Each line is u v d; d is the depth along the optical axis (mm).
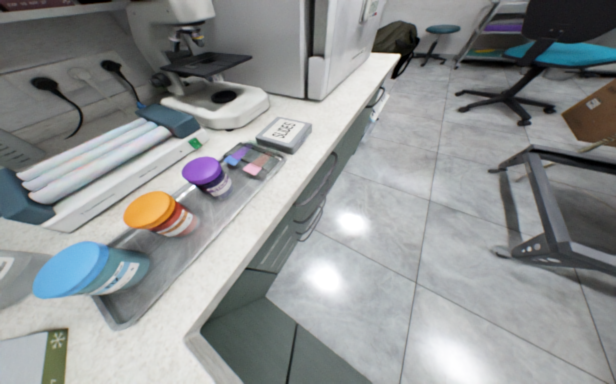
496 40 2361
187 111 446
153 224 197
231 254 234
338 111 472
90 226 281
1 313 207
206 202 295
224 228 261
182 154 369
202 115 422
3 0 321
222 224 253
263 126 449
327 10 352
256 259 363
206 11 324
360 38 539
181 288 211
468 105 1627
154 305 201
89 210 276
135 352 175
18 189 250
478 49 2443
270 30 416
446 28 2244
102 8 393
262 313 487
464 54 2277
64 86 459
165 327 187
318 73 437
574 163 905
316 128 424
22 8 338
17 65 412
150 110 394
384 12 2709
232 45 507
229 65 370
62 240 268
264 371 256
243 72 567
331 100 520
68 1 376
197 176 234
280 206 280
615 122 1152
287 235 532
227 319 331
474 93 1766
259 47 467
